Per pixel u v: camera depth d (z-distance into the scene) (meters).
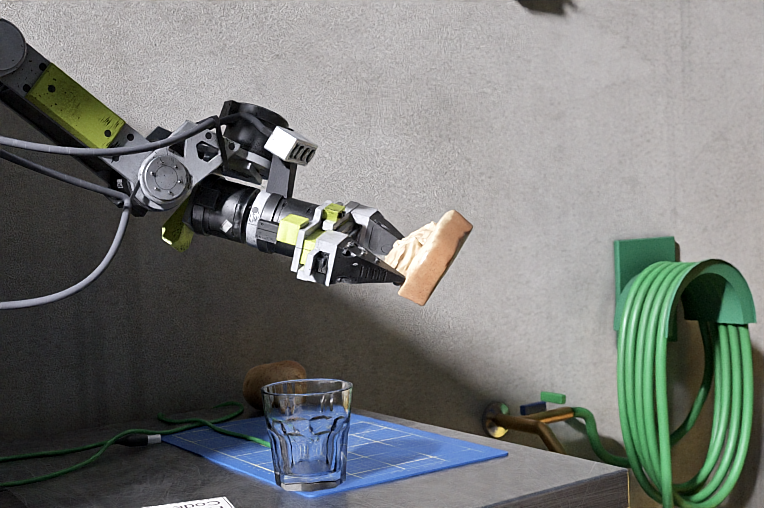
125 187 0.998
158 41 1.414
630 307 1.887
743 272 2.176
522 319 1.811
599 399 1.926
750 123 2.185
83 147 0.978
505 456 1.094
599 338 1.924
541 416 1.757
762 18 2.206
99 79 1.366
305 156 1.073
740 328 1.962
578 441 1.894
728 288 1.934
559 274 1.862
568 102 1.871
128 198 0.977
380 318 1.634
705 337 2.034
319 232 1.028
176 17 1.429
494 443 1.155
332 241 0.977
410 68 1.664
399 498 0.954
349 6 1.594
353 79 1.600
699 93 2.086
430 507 0.922
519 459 1.079
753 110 2.191
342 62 1.588
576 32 1.881
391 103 1.642
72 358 1.349
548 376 1.849
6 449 1.222
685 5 2.058
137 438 1.197
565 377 1.873
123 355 1.389
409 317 1.667
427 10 1.682
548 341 1.848
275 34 1.519
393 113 1.645
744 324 1.957
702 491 1.942
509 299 1.792
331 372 1.581
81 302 1.355
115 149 0.919
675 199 2.046
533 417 1.746
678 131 2.050
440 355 1.705
